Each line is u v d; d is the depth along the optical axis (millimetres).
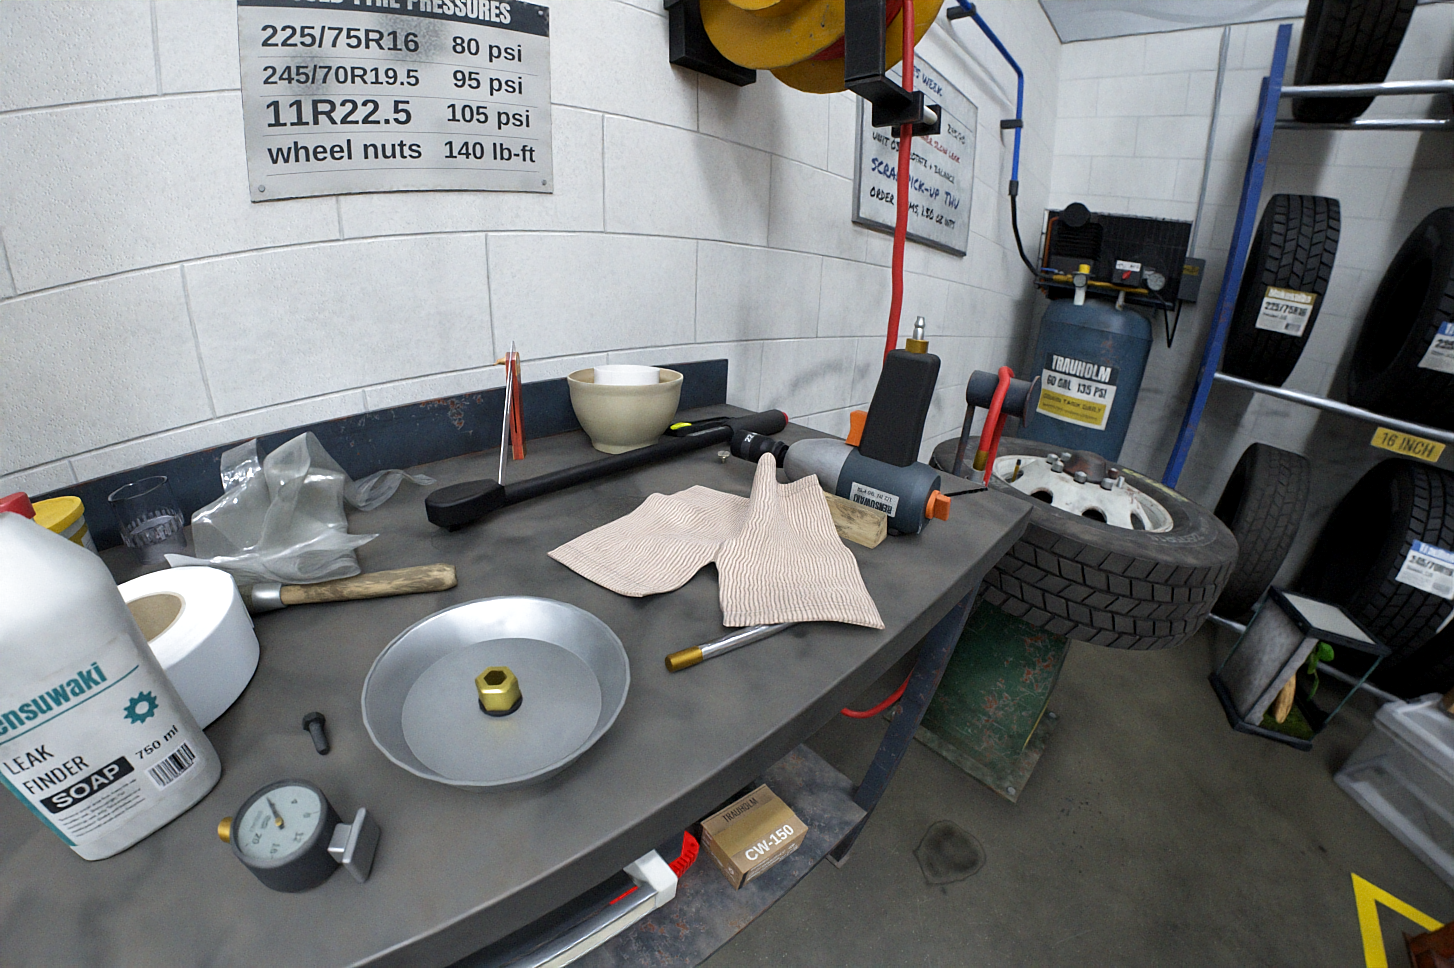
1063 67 1560
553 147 645
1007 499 562
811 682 305
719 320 958
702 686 307
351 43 438
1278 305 912
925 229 1254
